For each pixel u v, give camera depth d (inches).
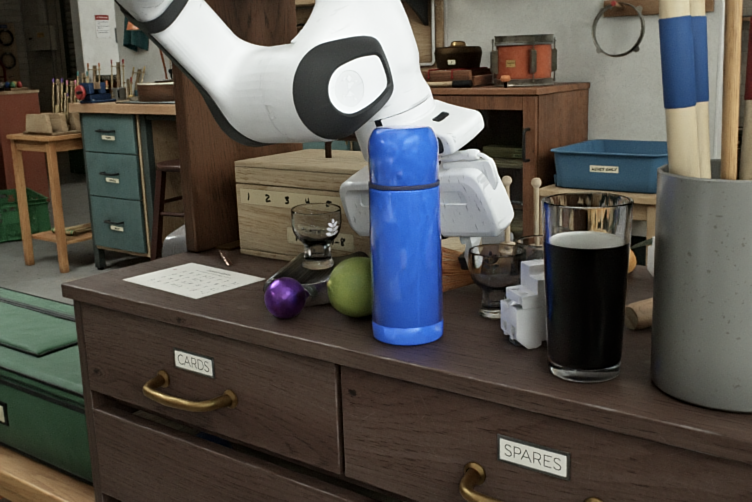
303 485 35.25
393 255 31.24
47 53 441.02
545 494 28.29
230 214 49.74
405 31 33.86
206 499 39.35
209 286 40.96
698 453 24.89
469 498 28.10
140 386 40.81
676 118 25.39
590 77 133.42
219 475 38.45
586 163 116.89
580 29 132.96
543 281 30.81
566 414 26.81
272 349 34.86
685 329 25.60
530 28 137.89
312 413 34.15
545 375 28.66
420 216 30.98
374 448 32.49
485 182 34.52
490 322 34.35
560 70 136.16
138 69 195.89
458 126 33.87
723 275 24.53
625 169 113.92
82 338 43.16
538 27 137.04
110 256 191.99
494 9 141.06
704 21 26.46
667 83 25.30
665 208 25.83
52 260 190.00
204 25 32.83
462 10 144.63
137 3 29.36
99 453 44.04
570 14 133.48
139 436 41.62
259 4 49.86
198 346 37.66
